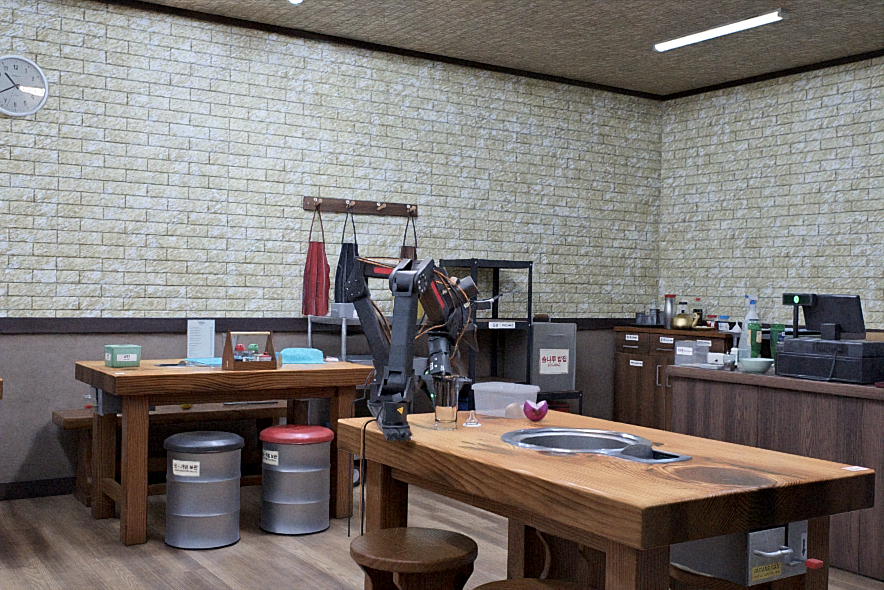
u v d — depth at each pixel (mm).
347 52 5733
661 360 6515
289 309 5554
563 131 6664
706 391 4405
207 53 5266
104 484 4347
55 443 4861
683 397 4522
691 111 6959
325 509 4279
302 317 5579
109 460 4406
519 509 2148
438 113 6094
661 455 2237
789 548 1896
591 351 6843
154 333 5126
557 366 6193
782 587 2123
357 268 2857
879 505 3683
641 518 1712
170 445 3942
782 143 6295
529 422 2725
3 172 4711
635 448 2233
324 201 5644
